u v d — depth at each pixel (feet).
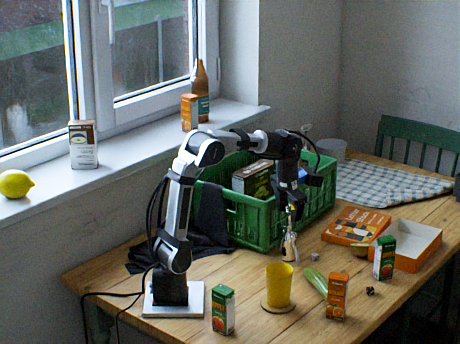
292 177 6.369
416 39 8.860
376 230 7.188
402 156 9.530
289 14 8.485
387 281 6.464
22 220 6.040
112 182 6.948
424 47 8.826
